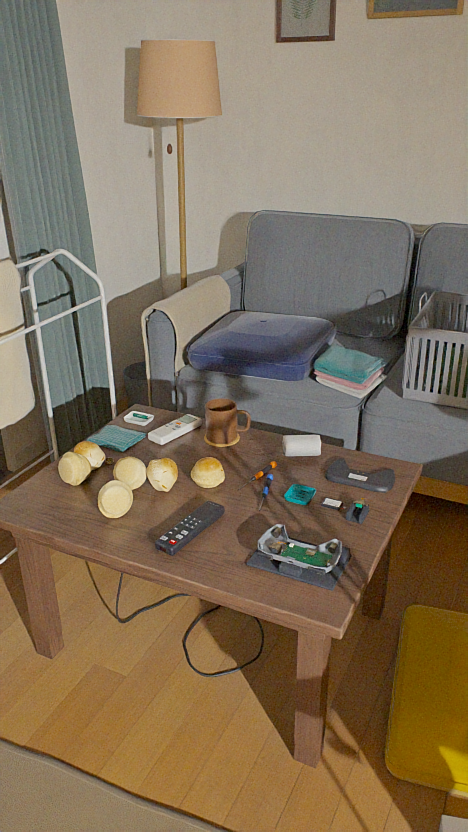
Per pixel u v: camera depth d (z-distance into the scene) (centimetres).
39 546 153.2
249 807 131.8
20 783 136.1
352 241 232.7
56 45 207.1
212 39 256.0
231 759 141.1
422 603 181.2
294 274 242.8
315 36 238.1
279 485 155.2
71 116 215.5
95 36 240.7
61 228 220.5
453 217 243.6
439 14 219.3
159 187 290.6
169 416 187.2
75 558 200.4
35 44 198.3
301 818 129.7
